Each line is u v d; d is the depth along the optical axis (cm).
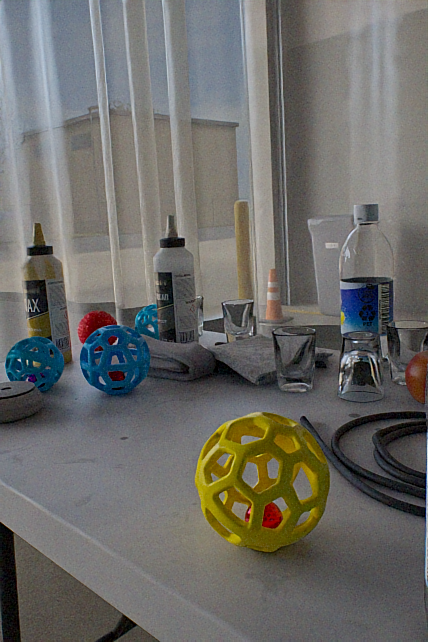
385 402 63.6
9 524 49.6
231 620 31.0
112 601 39.0
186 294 86.9
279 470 33.9
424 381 59.5
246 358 76.4
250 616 31.2
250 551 37.1
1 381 81.0
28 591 150.2
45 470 51.1
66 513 43.3
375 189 510.4
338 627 30.0
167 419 62.1
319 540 37.9
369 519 40.1
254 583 33.9
